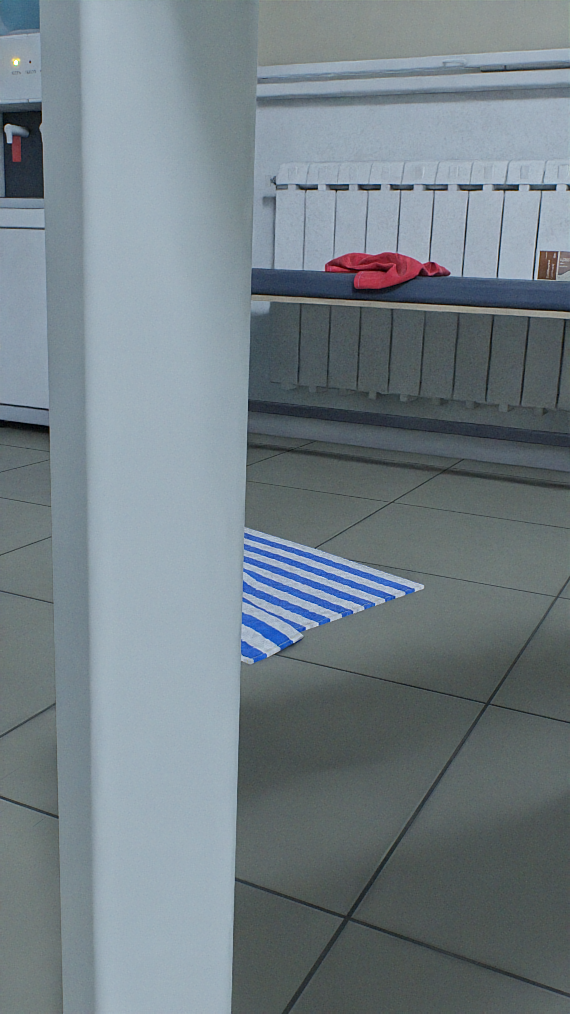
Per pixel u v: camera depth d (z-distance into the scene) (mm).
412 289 1805
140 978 286
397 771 897
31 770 874
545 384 2140
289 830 797
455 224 2155
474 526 1755
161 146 231
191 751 276
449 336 2213
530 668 1139
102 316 234
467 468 2260
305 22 2310
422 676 1106
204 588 265
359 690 1064
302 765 901
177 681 268
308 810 827
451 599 1366
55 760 893
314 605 1309
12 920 678
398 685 1080
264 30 2359
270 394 2578
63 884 309
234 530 265
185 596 263
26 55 2233
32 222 2325
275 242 2357
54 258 256
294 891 720
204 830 285
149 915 283
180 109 231
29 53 2228
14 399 2462
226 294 248
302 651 1164
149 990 289
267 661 1131
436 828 808
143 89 226
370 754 926
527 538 1690
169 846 280
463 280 1766
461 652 1179
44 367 2397
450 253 2173
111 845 271
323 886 727
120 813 270
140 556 254
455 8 2152
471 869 755
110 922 277
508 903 716
